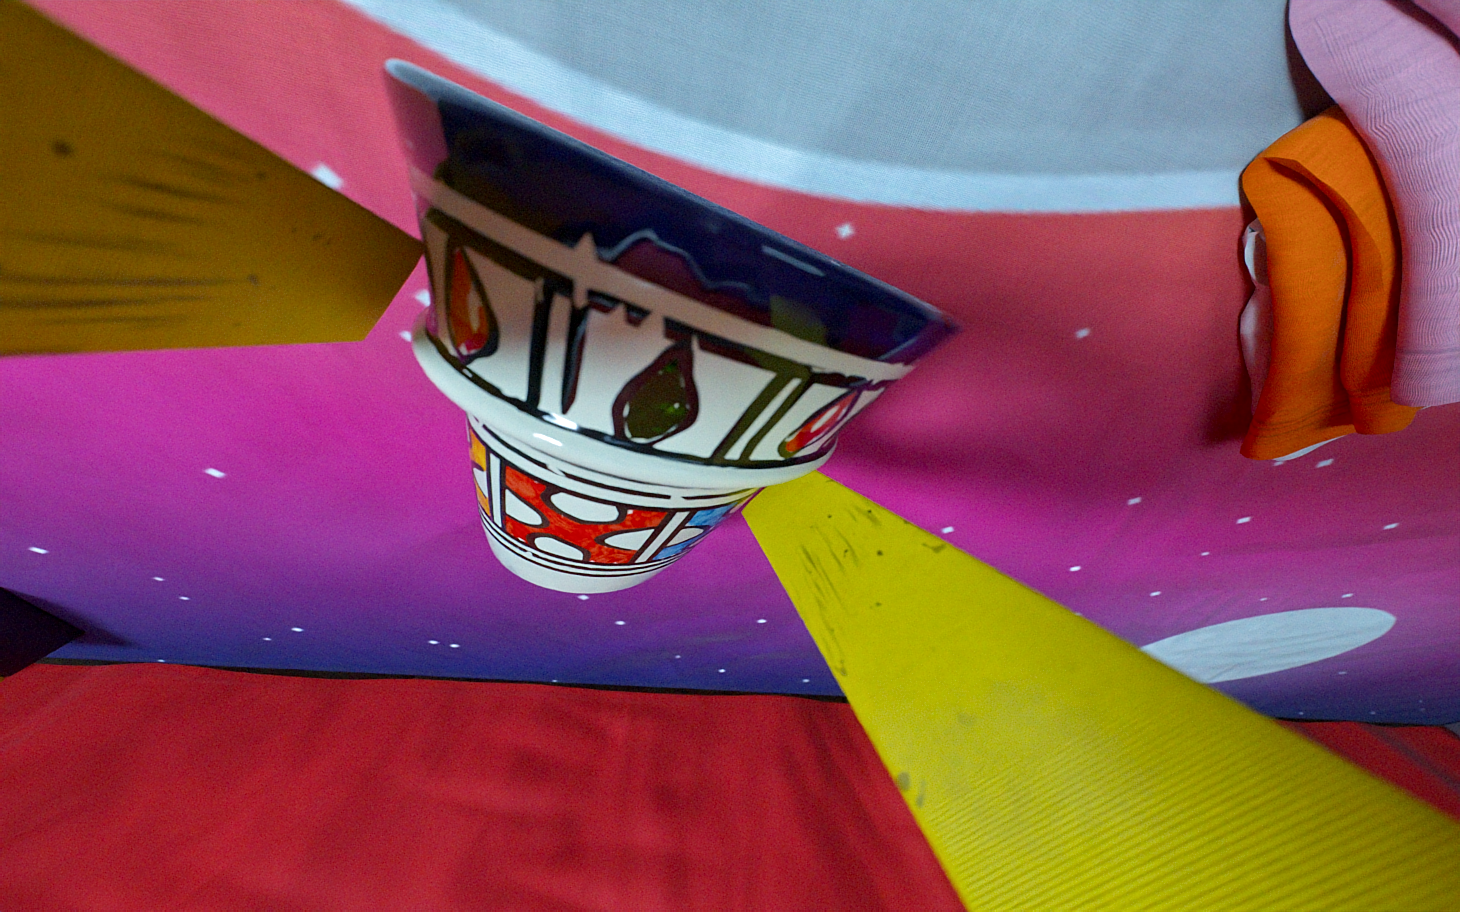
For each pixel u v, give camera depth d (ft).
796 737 1.047
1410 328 0.291
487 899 0.695
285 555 0.604
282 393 0.407
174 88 0.251
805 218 0.309
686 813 0.868
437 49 0.242
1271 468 0.519
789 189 0.295
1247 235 0.315
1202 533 0.619
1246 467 0.517
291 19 0.232
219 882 0.650
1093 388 0.425
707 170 0.286
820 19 0.237
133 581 0.645
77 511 0.524
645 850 0.802
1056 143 0.280
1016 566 0.675
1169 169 0.292
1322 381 0.368
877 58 0.249
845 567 0.187
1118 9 0.237
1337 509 0.584
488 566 0.638
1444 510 0.592
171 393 0.404
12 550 0.580
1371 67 0.229
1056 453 0.492
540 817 0.809
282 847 0.693
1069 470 0.513
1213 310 0.368
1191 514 0.585
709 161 0.283
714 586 0.699
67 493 0.501
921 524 0.587
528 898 0.710
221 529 0.557
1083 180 0.296
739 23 0.237
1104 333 0.382
